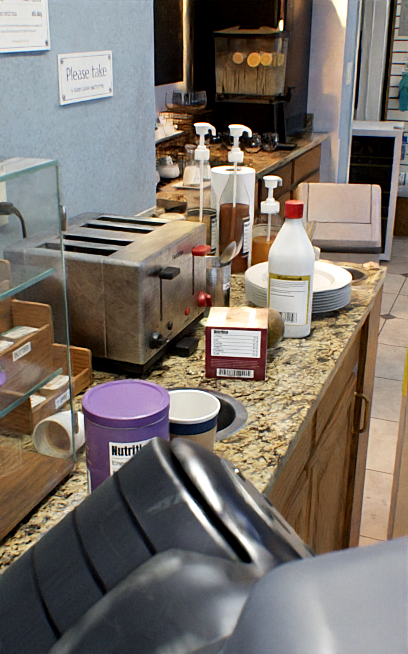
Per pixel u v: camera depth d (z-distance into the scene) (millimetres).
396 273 4993
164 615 219
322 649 157
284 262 1493
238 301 1754
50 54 1601
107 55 1811
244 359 1359
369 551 187
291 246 1487
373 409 3251
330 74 4249
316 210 3303
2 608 266
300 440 1346
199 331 1585
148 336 1349
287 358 1460
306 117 4302
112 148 1905
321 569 180
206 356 1366
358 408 1928
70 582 256
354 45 4415
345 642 158
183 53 3870
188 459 271
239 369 1368
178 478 261
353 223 3269
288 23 3771
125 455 909
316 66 4262
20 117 1534
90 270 1321
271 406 1279
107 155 1887
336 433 1747
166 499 256
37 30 1539
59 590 256
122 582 241
